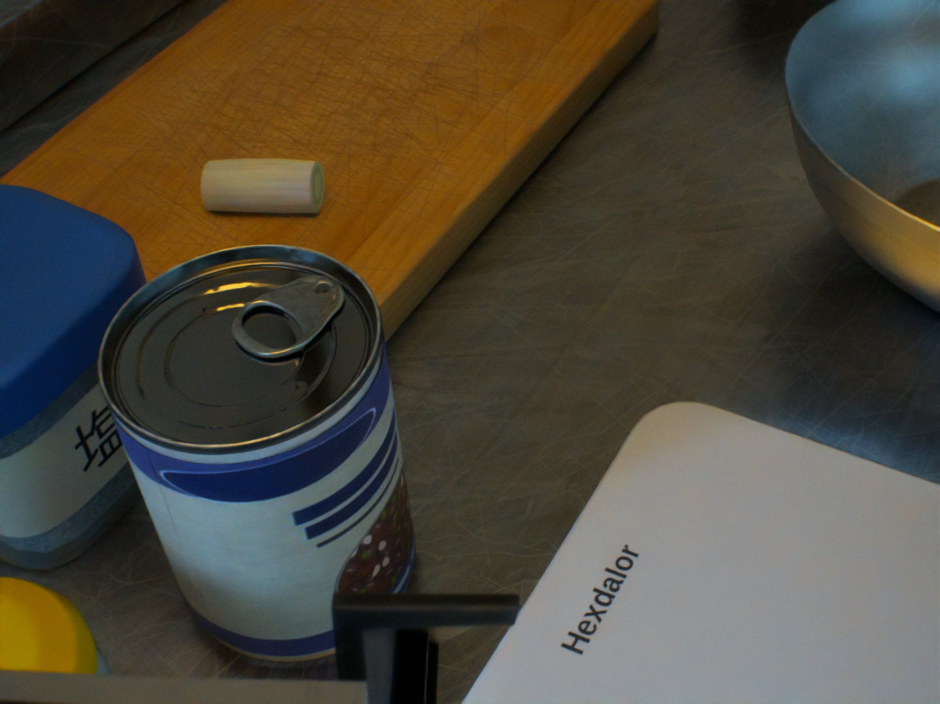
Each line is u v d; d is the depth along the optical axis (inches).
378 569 13.94
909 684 12.71
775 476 14.93
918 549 13.96
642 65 22.95
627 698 12.96
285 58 22.39
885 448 16.00
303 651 14.16
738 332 17.74
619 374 17.33
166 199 19.58
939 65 19.71
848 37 19.03
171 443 11.71
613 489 15.00
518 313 18.35
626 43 22.47
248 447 11.65
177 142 20.72
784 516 14.49
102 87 23.94
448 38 22.44
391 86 21.40
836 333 17.59
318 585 13.39
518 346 17.87
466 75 21.48
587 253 19.20
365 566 13.69
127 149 20.71
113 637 14.78
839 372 17.04
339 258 18.19
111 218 19.35
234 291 13.50
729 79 22.45
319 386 12.35
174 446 11.71
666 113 21.77
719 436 15.46
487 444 16.60
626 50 22.58
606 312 18.23
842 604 13.54
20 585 12.54
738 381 17.07
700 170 20.52
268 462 11.86
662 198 20.05
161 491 12.47
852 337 17.50
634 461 15.28
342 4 23.70
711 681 13.01
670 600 13.80
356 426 12.35
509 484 16.09
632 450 15.41
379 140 20.25
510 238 19.58
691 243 19.20
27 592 12.44
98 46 24.43
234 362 12.73
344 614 4.89
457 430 16.82
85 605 15.15
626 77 22.68
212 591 13.55
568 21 22.60
